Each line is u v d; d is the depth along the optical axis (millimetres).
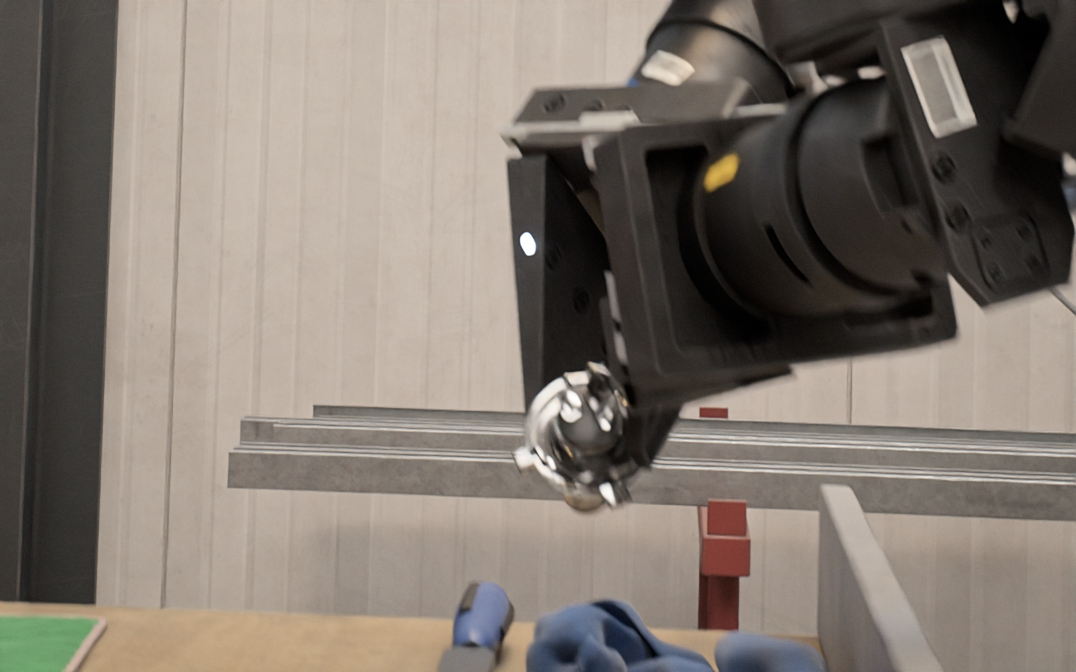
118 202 3893
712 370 729
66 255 3673
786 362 739
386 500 3841
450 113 3865
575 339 904
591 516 3819
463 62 3867
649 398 823
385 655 1338
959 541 3779
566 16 3860
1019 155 663
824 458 3118
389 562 3836
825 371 3805
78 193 3676
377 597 3835
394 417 3561
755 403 3810
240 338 3869
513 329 3841
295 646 1355
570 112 911
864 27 663
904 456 3112
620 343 743
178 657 1319
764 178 703
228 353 3869
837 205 674
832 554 1305
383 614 3832
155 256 3885
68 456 3658
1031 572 3769
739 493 2864
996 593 3771
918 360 3797
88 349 3664
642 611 3806
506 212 3851
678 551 3807
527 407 893
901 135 657
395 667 1308
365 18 3881
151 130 3895
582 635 1199
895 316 772
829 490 1410
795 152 697
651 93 893
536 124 918
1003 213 656
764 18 684
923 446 3142
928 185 651
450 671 1228
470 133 3861
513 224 905
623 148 736
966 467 3106
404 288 3856
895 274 680
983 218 654
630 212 732
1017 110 666
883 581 1120
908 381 3796
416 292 3854
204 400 3868
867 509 2853
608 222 745
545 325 893
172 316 3882
